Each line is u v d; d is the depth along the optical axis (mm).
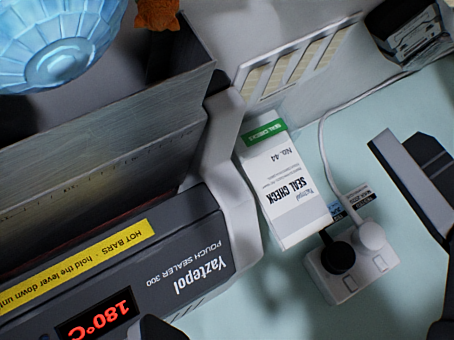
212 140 486
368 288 792
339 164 859
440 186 129
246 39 489
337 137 876
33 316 454
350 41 645
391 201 853
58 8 88
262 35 500
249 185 660
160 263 505
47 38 90
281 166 679
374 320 776
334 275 756
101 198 481
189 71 365
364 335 765
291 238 659
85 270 476
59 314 467
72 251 480
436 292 812
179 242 507
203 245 524
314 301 768
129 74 429
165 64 437
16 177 358
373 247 756
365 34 653
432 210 123
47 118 418
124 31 376
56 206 439
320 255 763
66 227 496
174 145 468
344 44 643
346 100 873
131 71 427
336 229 816
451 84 966
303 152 853
